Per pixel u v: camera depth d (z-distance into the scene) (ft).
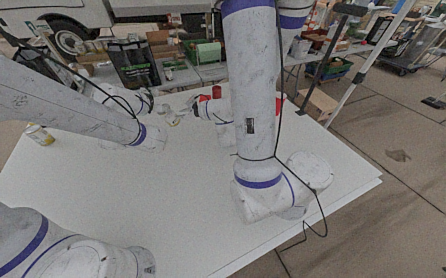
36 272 1.143
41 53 0.802
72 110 0.961
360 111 8.468
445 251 4.236
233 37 1.062
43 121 0.887
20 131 6.996
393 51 11.681
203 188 2.575
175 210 2.333
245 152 1.429
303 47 7.411
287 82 10.536
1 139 6.656
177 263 1.914
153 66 4.688
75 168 2.786
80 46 5.040
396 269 3.958
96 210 2.313
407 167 6.061
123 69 4.426
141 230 2.147
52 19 11.175
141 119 3.718
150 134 1.717
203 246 2.036
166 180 2.660
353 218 4.764
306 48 7.506
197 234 2.127
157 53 5.767
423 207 5.028
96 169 2.780
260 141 1.337
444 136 7.267
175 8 11.642
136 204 2.382
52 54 4.234
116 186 2.571
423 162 6.236
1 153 6.164
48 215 2.255
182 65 6.002
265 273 3.861
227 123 2.369
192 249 2.012
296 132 3.512
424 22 15.931
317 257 4.096
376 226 4.624
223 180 2.679
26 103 0.771
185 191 2.535
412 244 4.332
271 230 2.176
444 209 4.997
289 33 1.332
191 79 5.471
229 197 2.481
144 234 2.115
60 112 0.909
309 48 7.581
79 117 1.011
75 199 2.416
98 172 2.740
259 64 1.089
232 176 2.734
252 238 2.106
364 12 2.277
